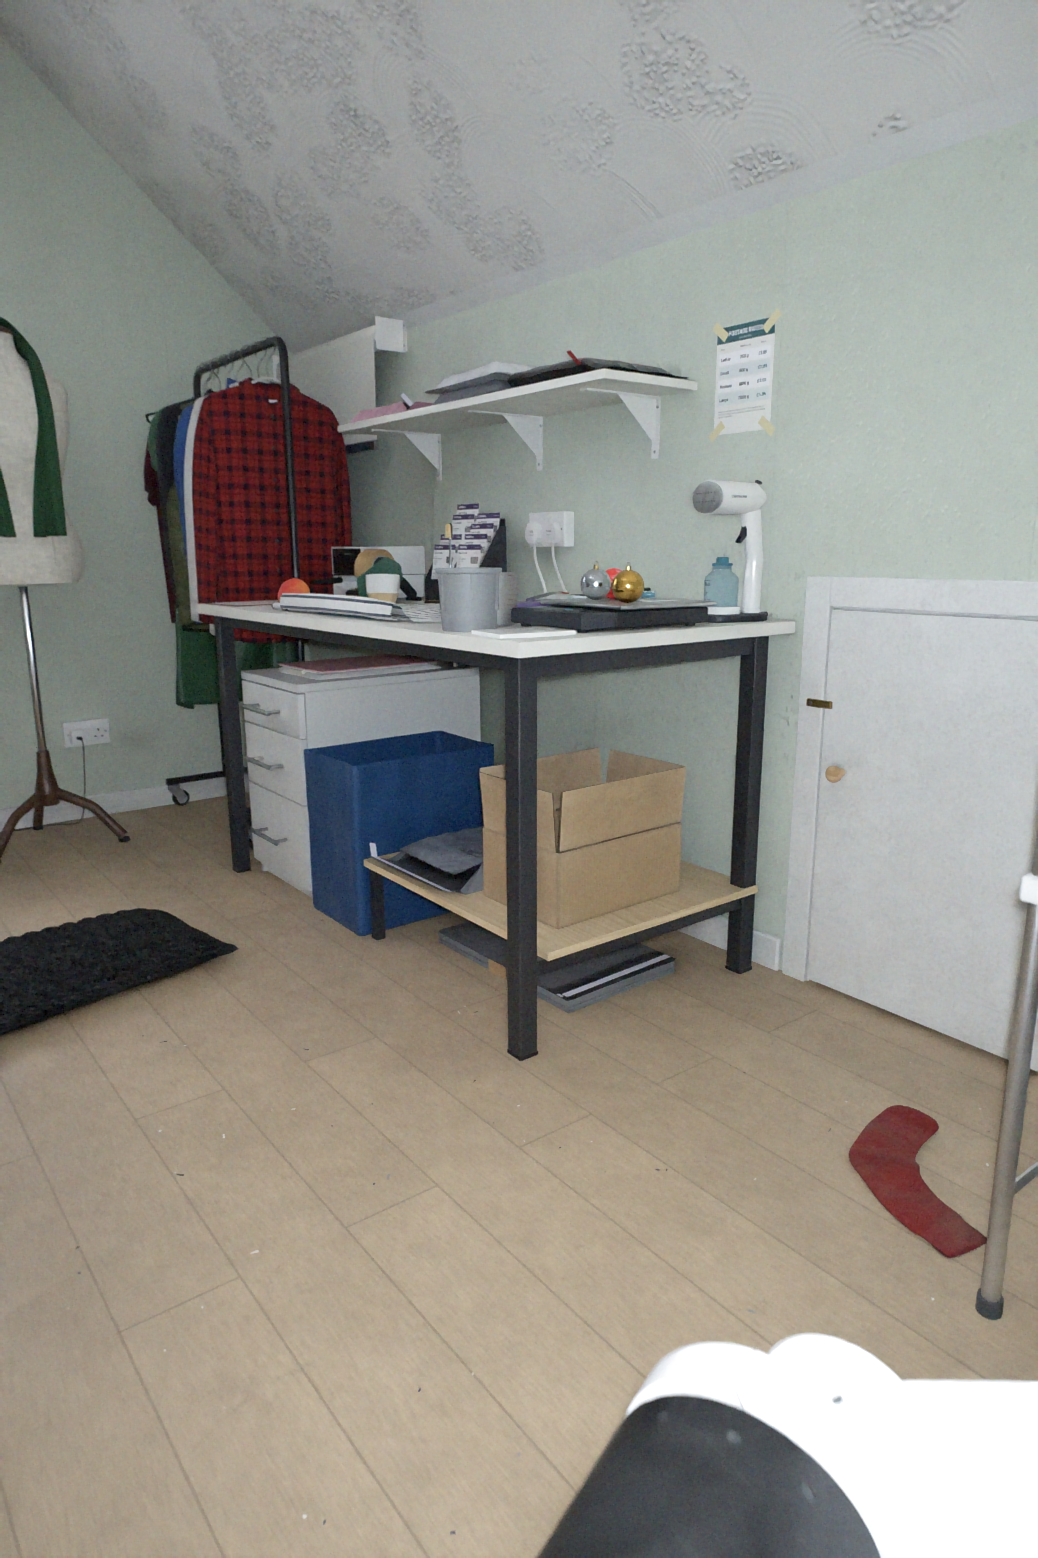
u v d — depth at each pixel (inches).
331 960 86.77
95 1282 48.85
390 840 92.05
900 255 66.81
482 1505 37.37
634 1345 44.80
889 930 74.54
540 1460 39.19
